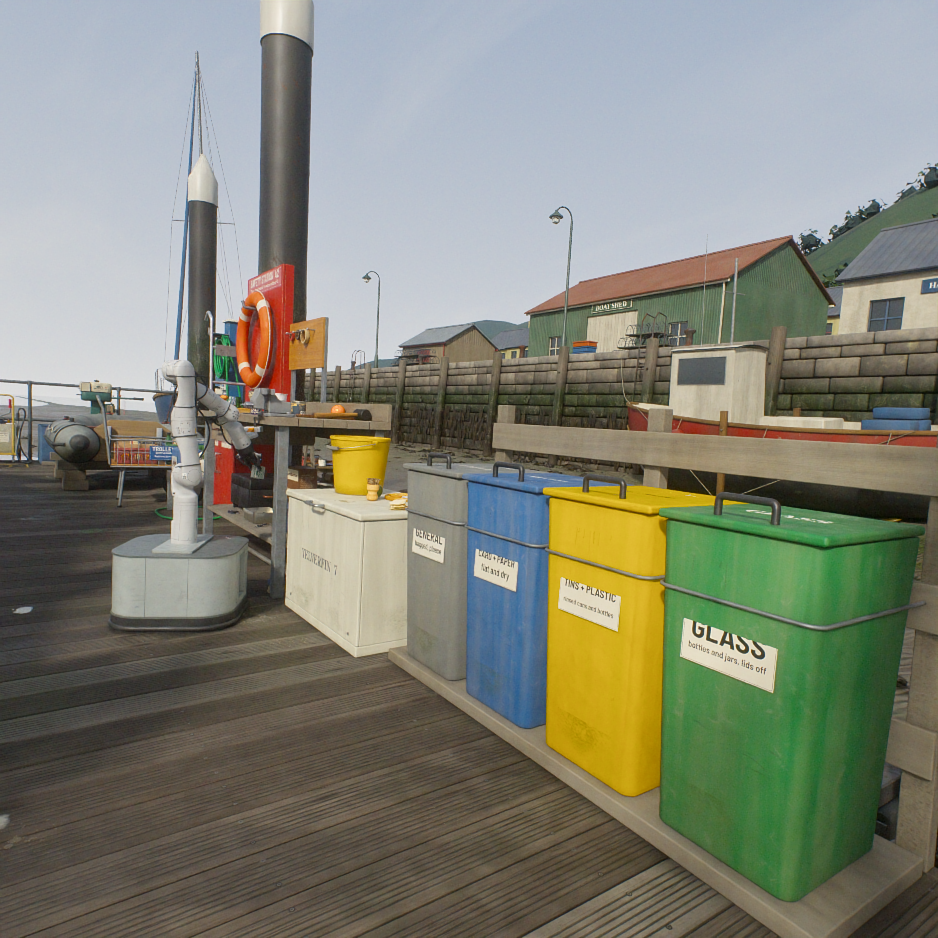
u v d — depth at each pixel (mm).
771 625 1201
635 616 1462
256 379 4559
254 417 3060
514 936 1148
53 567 3430
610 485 1870
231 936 1116
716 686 1300
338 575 2491
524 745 1752
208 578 2551
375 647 2415
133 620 2515
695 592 1322
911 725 1389
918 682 1392
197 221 9998
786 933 1175
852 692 1240
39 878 1233
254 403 2993
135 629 2511
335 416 3312
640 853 1384
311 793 1528
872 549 1211
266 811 1454
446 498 2077
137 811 1437
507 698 1855
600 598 1544
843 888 1265
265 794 1517
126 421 6378
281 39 5288
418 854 1338
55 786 1518
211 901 1191
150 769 1598
